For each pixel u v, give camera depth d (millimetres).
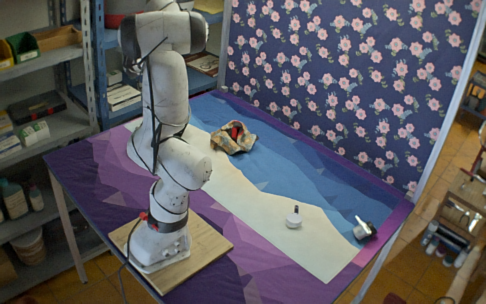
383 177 1618
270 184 1538
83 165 1509
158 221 1106
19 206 1661
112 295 1994
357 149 1670
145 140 963
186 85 897
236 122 1689
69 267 2000
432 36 1245
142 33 852
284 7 1673
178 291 1090
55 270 1929
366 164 1661
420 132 1418
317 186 1554
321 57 1636
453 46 1199
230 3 1878
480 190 2319
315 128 1801
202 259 1180
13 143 1474
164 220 1100
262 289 1127
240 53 1973
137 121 1814
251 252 1246
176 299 1065
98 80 1630
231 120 1902
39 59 1384
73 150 1582
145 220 1159
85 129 1697
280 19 1714
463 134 3949
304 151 1748
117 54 2141
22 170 1992
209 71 2255
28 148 1523
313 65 1682
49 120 1714
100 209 1324
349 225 1385
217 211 1387
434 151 1368
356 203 1489
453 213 2467
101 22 1495
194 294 1088
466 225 2356
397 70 1401
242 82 2039
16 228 1639
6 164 1448
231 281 1142
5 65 1291
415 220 2735
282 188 1525
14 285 1785
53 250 2041
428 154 1422
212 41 2652
